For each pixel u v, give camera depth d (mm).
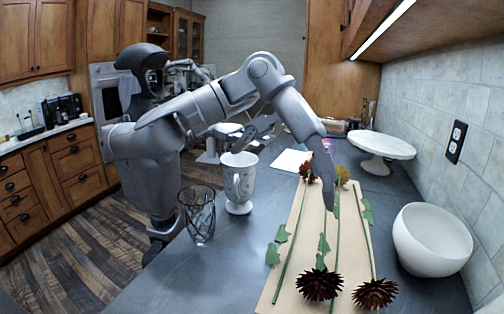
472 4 136
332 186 232
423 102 582
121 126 295
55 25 1054
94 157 1646
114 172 1918
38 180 1086
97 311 765
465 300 176
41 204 1119
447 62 394
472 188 275
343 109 1462
